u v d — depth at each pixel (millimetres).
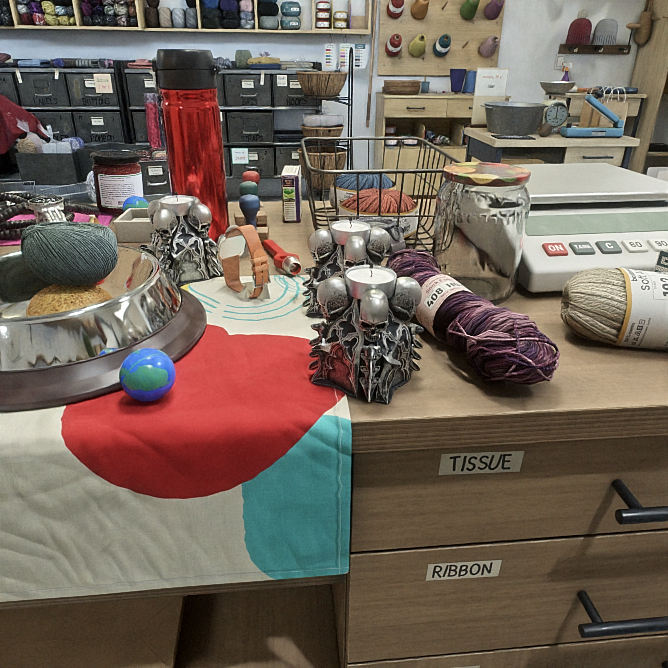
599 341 494
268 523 421
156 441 379
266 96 4122
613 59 4621
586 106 3140
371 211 697
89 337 421
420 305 504
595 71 4651
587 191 670
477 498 469
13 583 422
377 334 395
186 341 479
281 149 4303
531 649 578
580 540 507
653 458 469
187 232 607
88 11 3882
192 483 395
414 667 571
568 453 456
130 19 3930
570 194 658
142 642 624
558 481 470
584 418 414
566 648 583
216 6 4031
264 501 410
